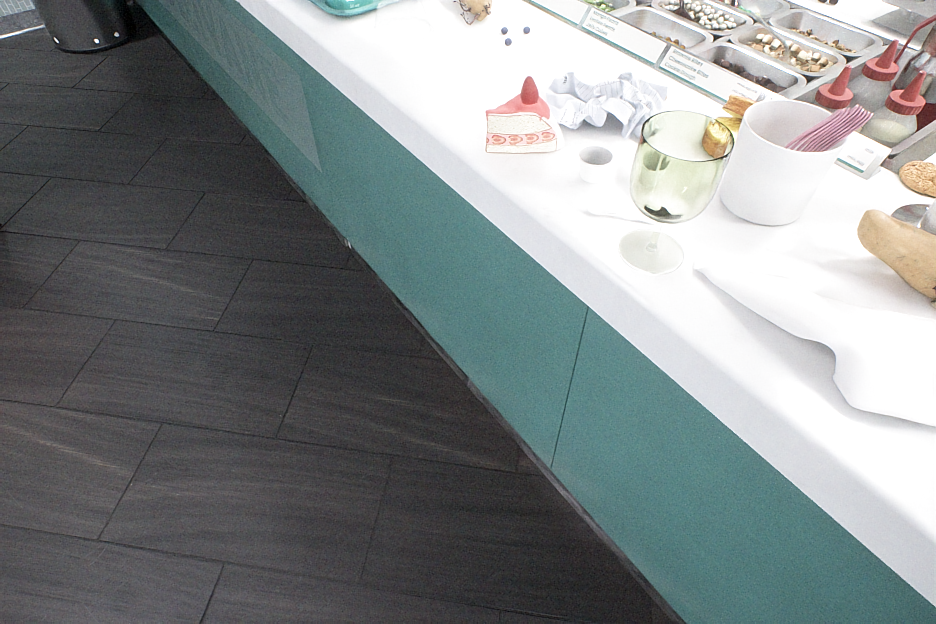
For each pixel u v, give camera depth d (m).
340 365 1.649
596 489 1.185
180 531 1.349
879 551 0.515
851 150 0.766
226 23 1.836
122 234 2.007
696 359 0.596
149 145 2.349
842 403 0.542
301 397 1.581
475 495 1.402
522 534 1.341
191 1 2.069
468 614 1.234
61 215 2.073
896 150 0.790
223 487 1.418
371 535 1.342
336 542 1.332
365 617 1.231
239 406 1.564
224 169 2.243
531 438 1.342
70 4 2.688
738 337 0.592
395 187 1.324
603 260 0.664
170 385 1.608
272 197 2.132
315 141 1.645
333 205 1.785
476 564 1.299
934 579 0.481
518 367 1.224
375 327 1.737
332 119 1.455
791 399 0.545
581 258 0.678
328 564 1.301
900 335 0.592
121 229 2.024
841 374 0.536
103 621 1.228
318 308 1.786
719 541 0.910
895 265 0.622
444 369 1.638
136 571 1.293
